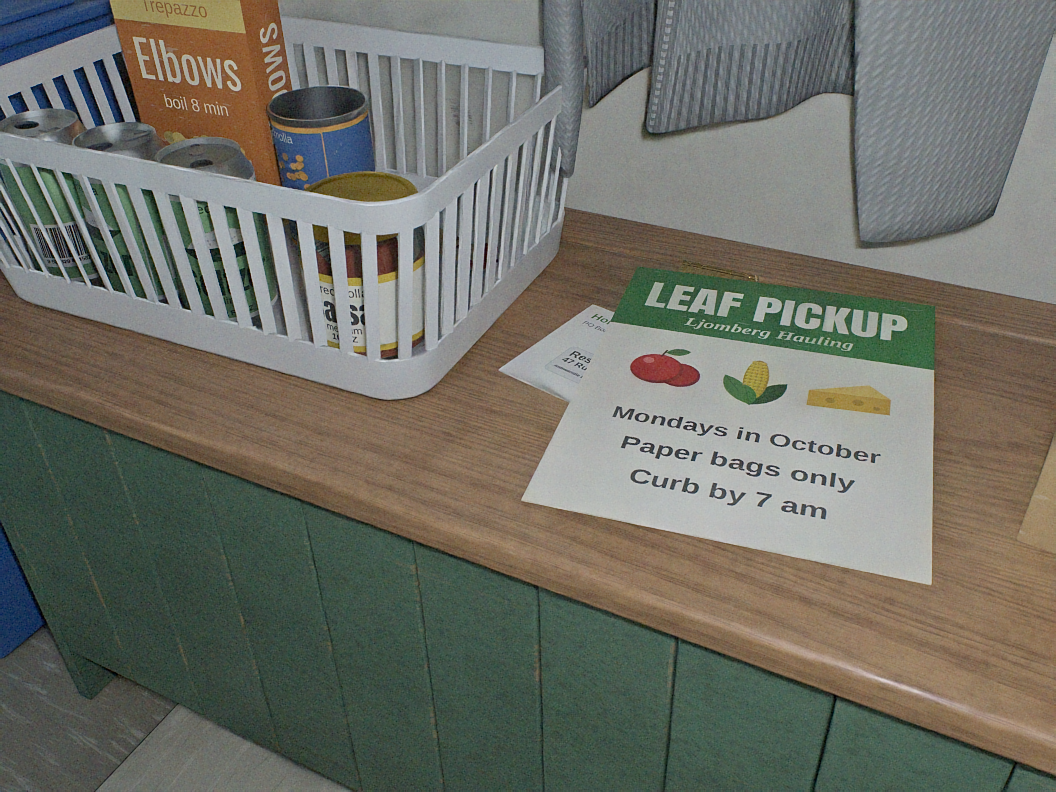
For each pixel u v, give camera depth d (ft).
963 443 1.939
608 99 2.639
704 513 1.787
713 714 1.836
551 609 1.893
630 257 2.582
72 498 2.576
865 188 2.048
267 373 2.195
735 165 2.573
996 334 2.246
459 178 1.878
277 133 2.433
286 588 2.315
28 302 2.474
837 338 2.235
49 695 3.322
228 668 2.688
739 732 1.829
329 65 2.703
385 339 2.127
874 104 1.929
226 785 3.035
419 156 2.709
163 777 3.063
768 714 1.765
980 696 1.468
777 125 2.465
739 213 2.640
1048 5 1.908
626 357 2.196
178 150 2.185
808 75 2.244
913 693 1.483
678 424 1.998
